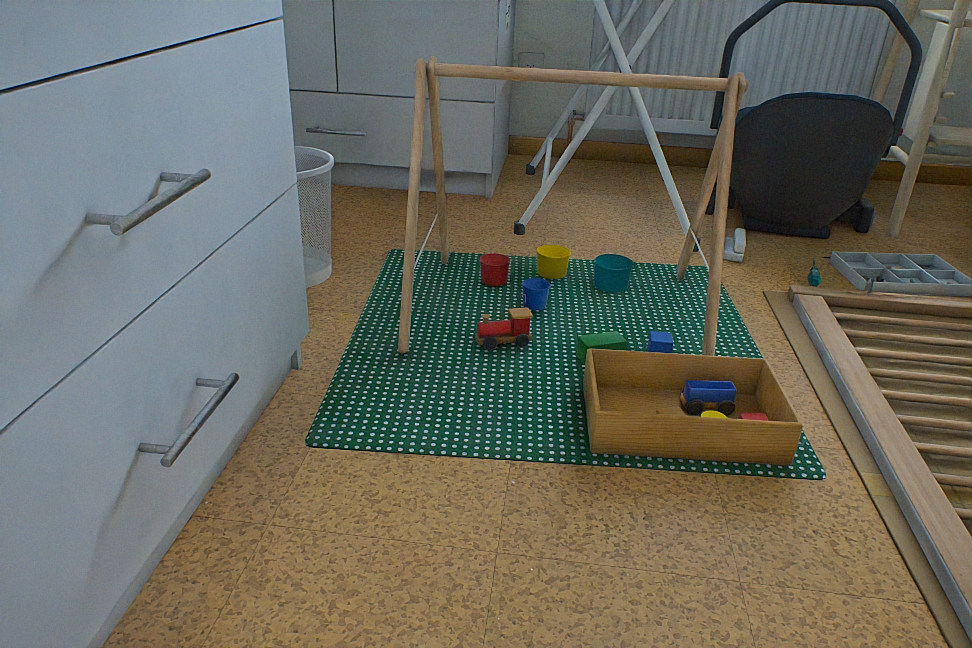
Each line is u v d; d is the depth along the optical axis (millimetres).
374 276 1652
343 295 1561
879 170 2473
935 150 2433
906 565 933
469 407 1201
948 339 1427
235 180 934
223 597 853
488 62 1965
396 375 1279
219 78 868
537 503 1013
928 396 1243
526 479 1057
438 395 1229
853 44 2228
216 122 870
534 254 1799
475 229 1935
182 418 854
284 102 1069
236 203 943
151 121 736
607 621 843
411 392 1234
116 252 698
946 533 946
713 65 2305
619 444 1095
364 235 1869
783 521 1000
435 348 1366
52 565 646
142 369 760
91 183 652
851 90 2291
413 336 1403
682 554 939
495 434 1139
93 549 704
